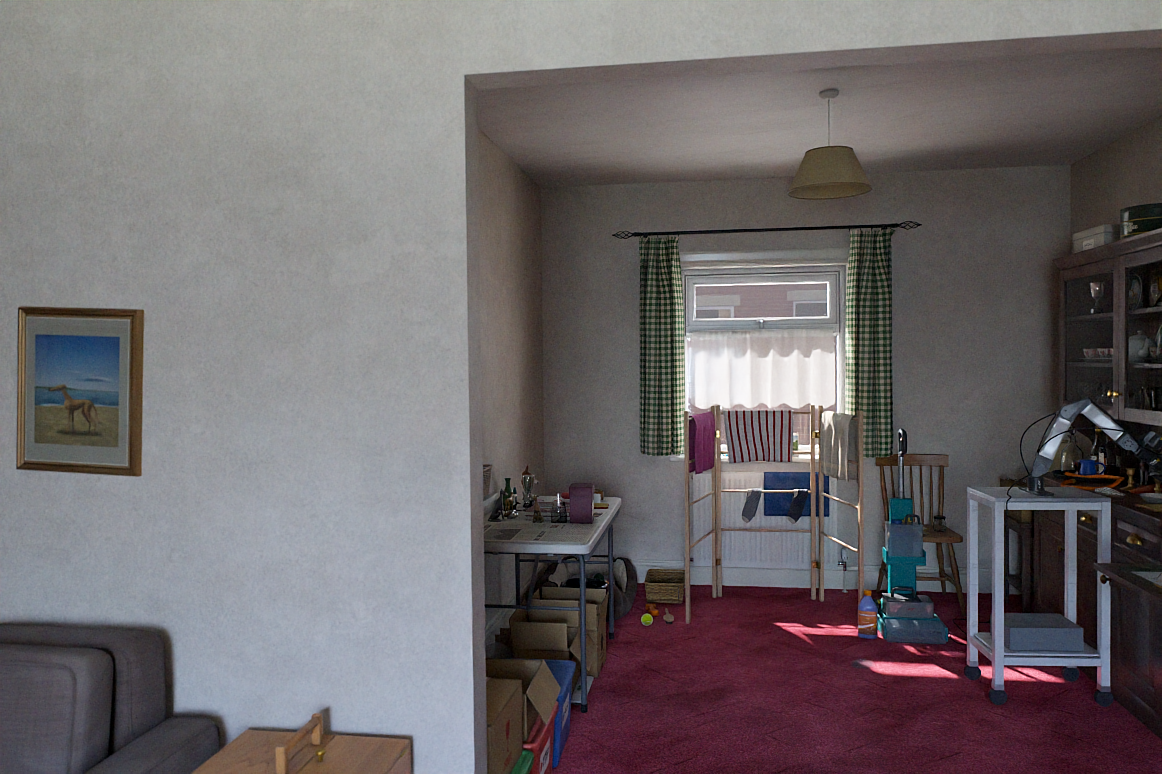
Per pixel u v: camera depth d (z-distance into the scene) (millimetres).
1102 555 3616
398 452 2164
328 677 2210
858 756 3214
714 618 4934
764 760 3190
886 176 5414
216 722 2262
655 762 3184
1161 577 2891
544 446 5804
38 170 2301
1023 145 4751
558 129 4310
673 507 5679
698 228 5605
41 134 2297
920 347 5409
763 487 5493
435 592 2159
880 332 5260
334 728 2211
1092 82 3660
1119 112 4121
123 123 2259
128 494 2285
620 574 5485
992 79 3604
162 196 2247
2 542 2349
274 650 2231
